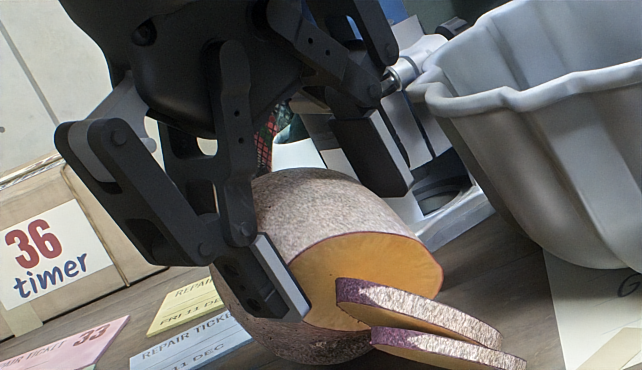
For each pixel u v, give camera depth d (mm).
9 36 931
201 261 441
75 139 415
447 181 718
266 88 463
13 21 927
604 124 449
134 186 418
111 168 416
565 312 528
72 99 953
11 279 802
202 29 439
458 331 468
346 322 512
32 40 934
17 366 750
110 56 427
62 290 811
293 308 480
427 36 651
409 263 498
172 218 431
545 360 497
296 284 479
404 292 464
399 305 463
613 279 539
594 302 526
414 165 653
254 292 471
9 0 922
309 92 505
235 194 452
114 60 428
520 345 517
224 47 436
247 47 455
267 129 871
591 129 451
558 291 550
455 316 468
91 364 703
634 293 519
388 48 509
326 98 511
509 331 533
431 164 722
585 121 449
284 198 494
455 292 596
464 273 613
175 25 430
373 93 504
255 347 632
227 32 448
